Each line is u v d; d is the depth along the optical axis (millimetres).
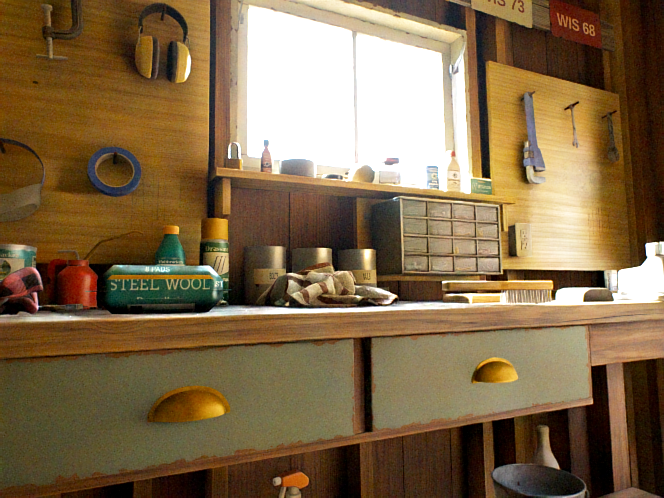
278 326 654
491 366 831
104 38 1157
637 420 1993
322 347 712
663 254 1067
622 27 2098
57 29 1082
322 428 700
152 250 1161
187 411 597
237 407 650
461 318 791
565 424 1852
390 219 1339
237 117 1365
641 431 1977
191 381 627
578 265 1817
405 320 744
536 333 904
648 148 2042
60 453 557
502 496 1205
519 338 884
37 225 1062
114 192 1087
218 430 636
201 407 606
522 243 1636
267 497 1328
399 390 763
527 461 1751
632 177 2040
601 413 1688
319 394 703
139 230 1153
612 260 1906
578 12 1953
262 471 1329
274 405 672
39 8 1102
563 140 1843
